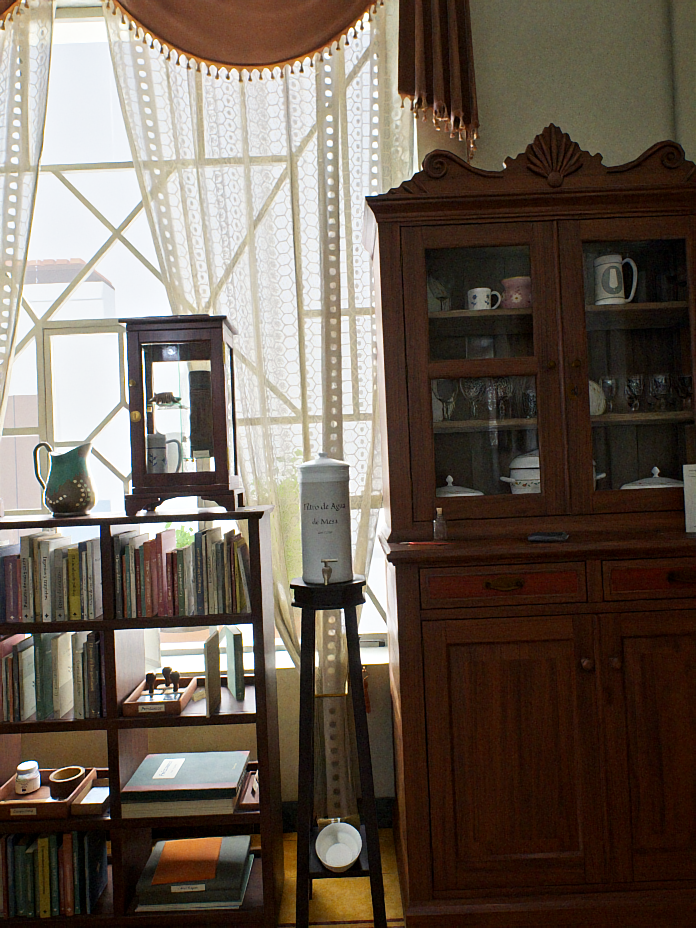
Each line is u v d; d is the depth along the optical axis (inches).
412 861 65.80
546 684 66.28
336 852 67.88
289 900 72.73
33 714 69.87
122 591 68.59
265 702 67.51
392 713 83.76
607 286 77.45
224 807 67.24
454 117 80.15
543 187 73.27
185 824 67.31
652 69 88.74
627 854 65.95
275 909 67.84
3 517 75.34
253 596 67.69
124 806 67.21
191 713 68.21
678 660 66.36
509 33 88.77
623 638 66.62
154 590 69.48
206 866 69.91
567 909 65.30
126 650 71.10
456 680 66.43
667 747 66.21
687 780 66.15
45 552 68.26
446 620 66.33
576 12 88.85
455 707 66.42
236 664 71.84
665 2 88.91
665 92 88.70
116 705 67.58
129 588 68.46
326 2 80.49
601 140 88.56
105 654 67.66
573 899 65.65
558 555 66.05
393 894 73.01
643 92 88.69
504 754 66.14
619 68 88.73
